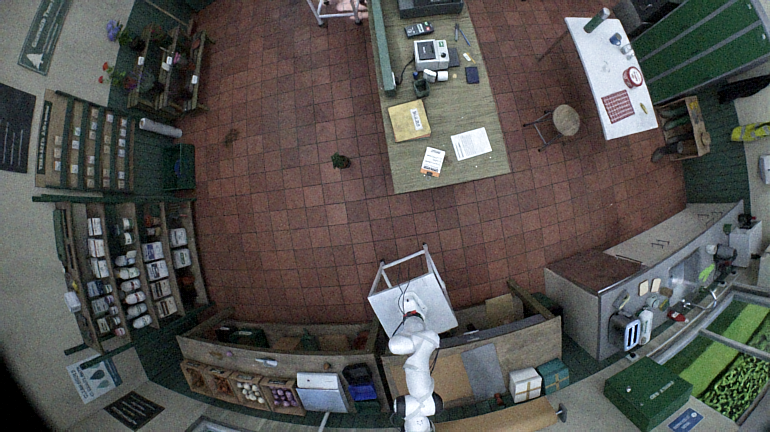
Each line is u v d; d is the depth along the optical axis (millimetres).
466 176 1440
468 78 1529
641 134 2418
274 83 2521
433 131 1485
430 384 818
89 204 1101
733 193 1519
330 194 2322
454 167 1449
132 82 1692
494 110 1507
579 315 1532
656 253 1540
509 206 2298
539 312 1472
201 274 2044
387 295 1410
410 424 701
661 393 564
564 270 1901
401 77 1544
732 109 1496
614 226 2238
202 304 2074
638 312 1224
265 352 1292
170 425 623
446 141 1475
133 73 1784
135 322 1081
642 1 2184
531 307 1611
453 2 1514
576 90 2505
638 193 2295
